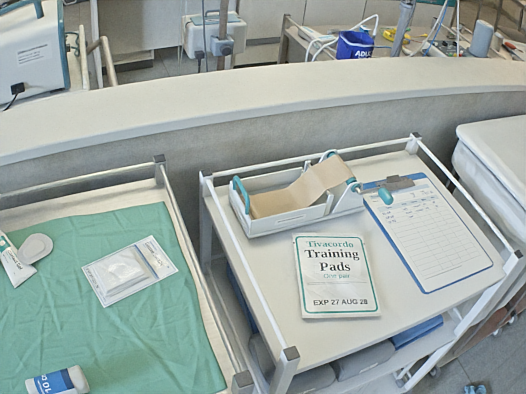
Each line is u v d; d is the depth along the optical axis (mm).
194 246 1240
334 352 723
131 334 647
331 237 901
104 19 2624
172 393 584
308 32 1570
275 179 971
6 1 3516
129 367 606
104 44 1324
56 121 858
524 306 1662
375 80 1100
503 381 1500
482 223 1214
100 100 924
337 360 958
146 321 667
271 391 766
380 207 985
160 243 784
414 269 863
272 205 932
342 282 815
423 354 1030
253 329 1038
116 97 936
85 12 3857
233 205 934
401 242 913
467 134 1177
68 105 903
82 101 917
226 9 1214
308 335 745
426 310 797
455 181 1013
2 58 899
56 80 1026
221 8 1212
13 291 666
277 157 1122
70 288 692
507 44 1925
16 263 694
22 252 711
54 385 520
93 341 628
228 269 1131
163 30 2860
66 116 873
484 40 1529
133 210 834
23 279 684
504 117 1415
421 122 1246
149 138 934
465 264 882
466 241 931
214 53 1293
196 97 957
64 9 3949
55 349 605
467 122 1340
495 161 1098
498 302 1243
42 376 528
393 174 1083
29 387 504
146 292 707
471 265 881
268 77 1049
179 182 1054
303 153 1148
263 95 986
